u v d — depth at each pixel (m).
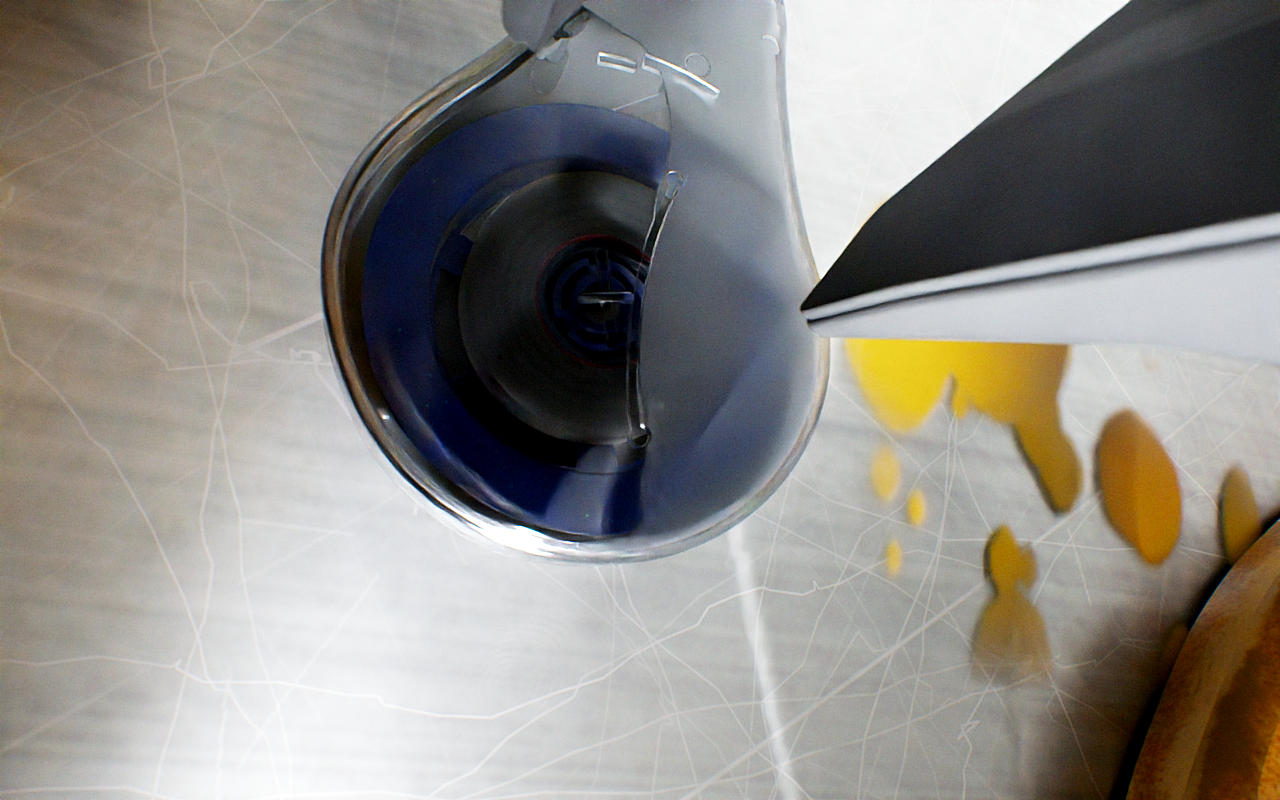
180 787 0.077
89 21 0.087
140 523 0.080
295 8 0.095
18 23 0.085
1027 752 0.106
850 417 0.108
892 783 0.100
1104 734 0.111
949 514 0.109
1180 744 0.105
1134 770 0.109
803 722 0.098
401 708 0.084
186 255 0.086
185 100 0.089
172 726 0.078
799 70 0.116
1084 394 0.121
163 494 0.081
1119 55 0.052
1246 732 0.100
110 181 0.085
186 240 0.086
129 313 0.083
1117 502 0.118
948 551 0.108
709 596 0.097
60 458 0.079
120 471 0.080
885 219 0.065
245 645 0.081
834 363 0.108
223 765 0.078
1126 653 0.114
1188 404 0.127
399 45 0.098
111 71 0.087
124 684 0.077
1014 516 0.113
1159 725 0.110
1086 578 0.115
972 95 0.125
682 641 0.095
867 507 0.106
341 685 0.083
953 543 0.109
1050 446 0.116
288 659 0.082
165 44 0.089
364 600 0.085
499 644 0.088
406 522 0.088
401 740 0.084
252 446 0.085
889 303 0.055
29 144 0.083
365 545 0.086
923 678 0.104
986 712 0.106
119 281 0.084
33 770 0.074
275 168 0.091
